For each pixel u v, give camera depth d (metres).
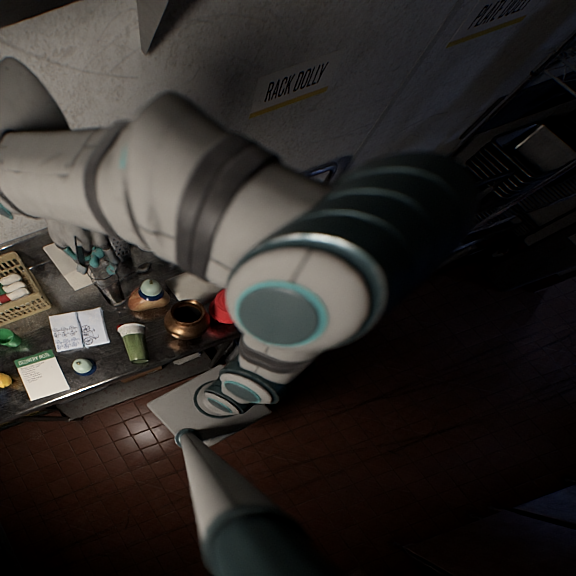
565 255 1.300
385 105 0.689
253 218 0.111
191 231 0.130
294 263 0.100
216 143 0.106
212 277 0.159
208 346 0.710
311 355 0.183
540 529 1.084
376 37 0.530
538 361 1.512
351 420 1.514
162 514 1.485
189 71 0.477
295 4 0.441
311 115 0.643
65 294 0.746
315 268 0.096
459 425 1.480
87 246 0.391
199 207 0.117
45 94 0.208
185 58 0.457
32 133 0.179
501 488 1.416
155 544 1.461
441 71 0.652
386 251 0.087
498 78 0.733
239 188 0.107
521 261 1.443
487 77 0.717
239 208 0.111
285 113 0.615
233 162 0.105
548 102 0.884
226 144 0.106
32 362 0.717
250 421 0.656
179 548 1.453
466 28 0.572
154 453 1.543
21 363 0.718
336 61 0.545
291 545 0.074
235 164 0.105
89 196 0.150
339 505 1.444
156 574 1.437
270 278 0.112
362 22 0.497
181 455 1.532
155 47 0.431
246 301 0.135
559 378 1.491
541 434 1.450
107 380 0.699
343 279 0.094
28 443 1.592
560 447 1.433
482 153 0.902
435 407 1.501
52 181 0.167
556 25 0.642
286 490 1.472
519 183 0.878
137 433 1.568
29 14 0.261
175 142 0.108
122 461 1.545
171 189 0.118
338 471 1.471
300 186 0.105
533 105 0.872
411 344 1.567
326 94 0.606
